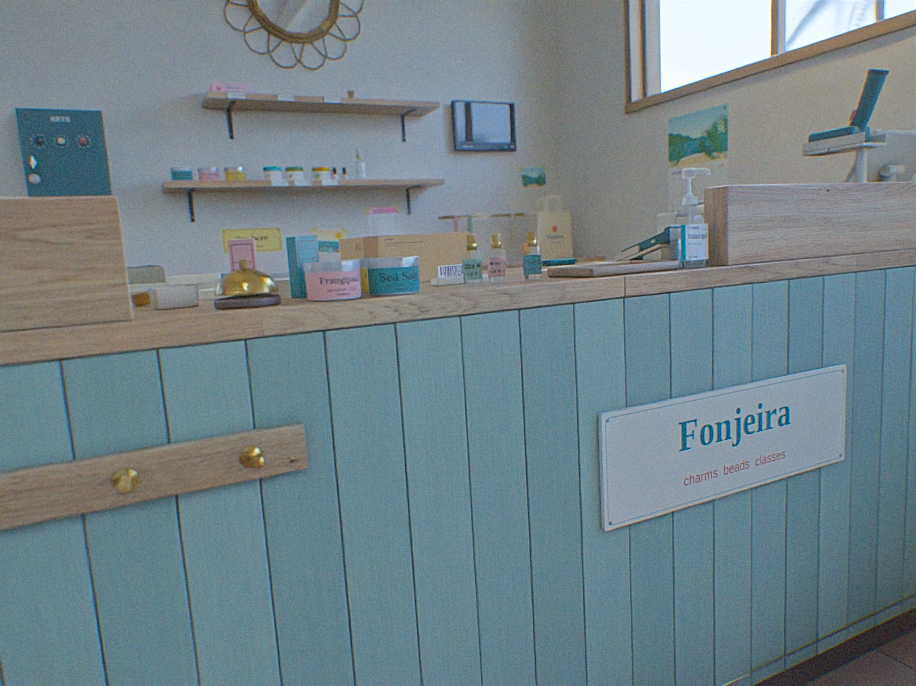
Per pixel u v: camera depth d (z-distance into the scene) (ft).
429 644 3.240
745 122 7.731
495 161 10.474
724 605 4.167
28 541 2.440
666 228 4.341
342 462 2.948
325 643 3.001
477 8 10.076
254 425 2.771
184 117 8.437
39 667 2.497
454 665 3.316
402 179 9.163
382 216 9.734
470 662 3.357
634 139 9.400
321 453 2.903
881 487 4.794
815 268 4.215
